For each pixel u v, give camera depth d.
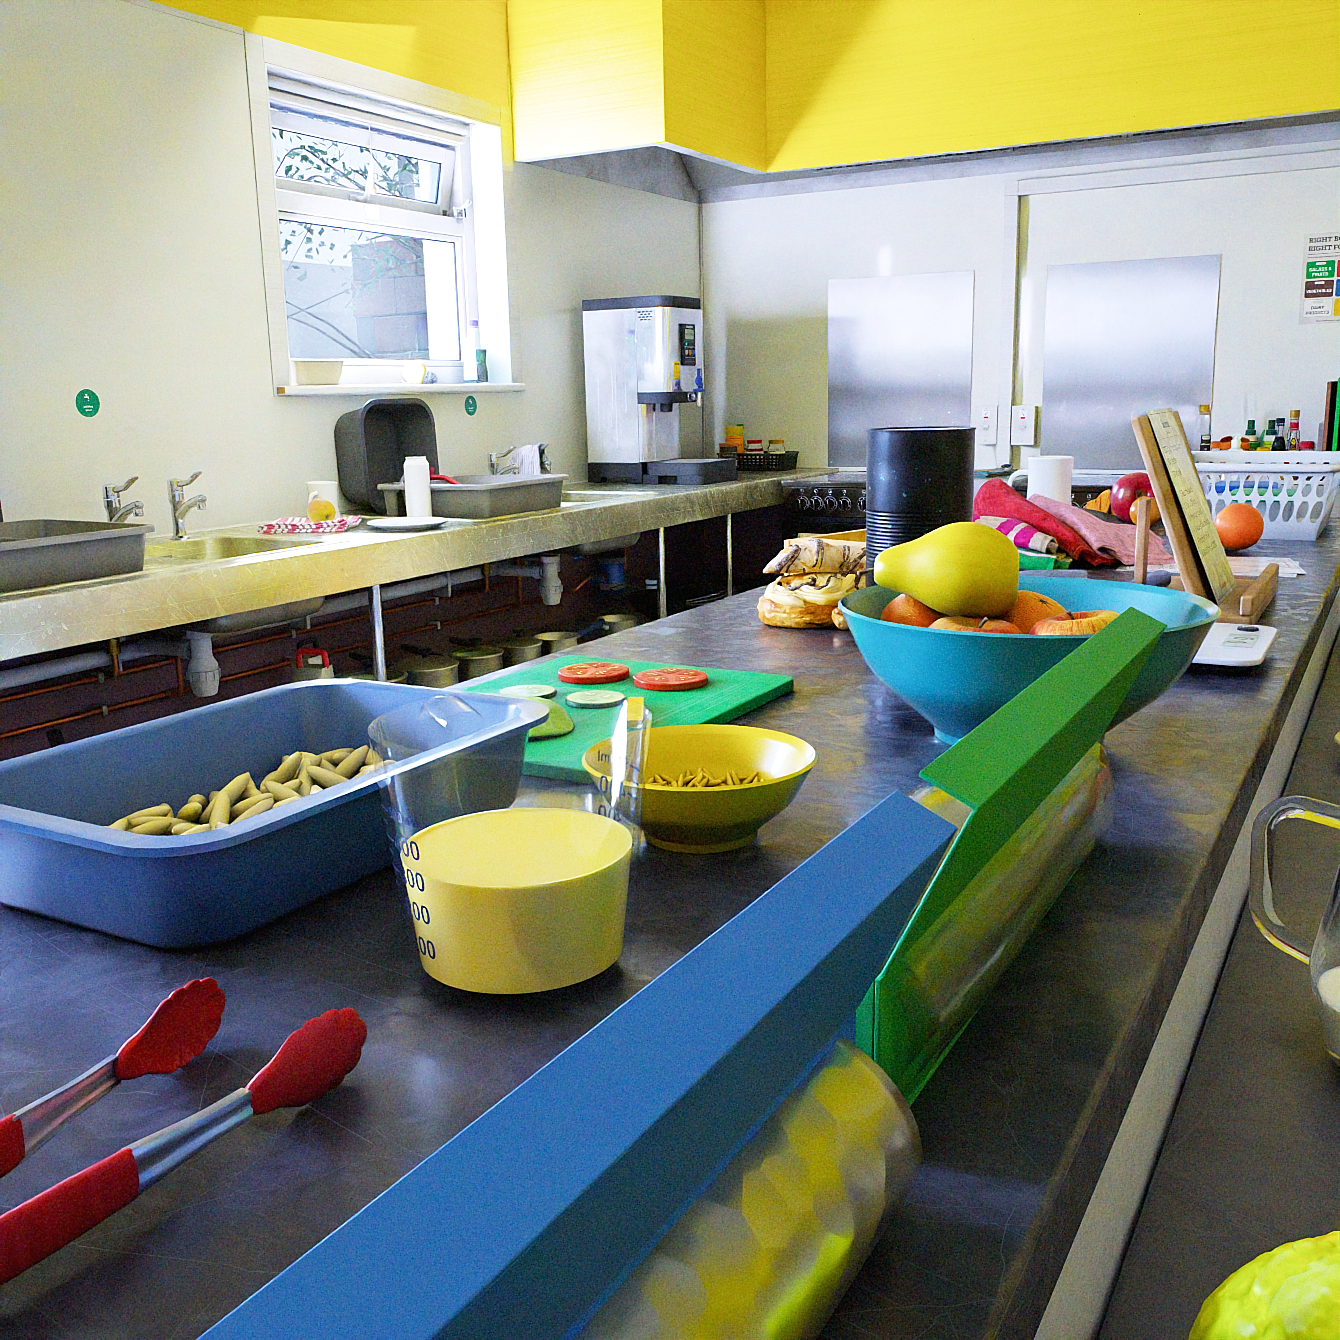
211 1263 0.370
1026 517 1.752
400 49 3.868
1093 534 1.713
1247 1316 0.348
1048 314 4.879
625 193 4.989
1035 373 4.949
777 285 5.393
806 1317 0.301
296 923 0.608
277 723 0.819
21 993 0.542
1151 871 0.649
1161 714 0.952
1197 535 1.338
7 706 2.948
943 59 4.339
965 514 1.198
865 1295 0.351
